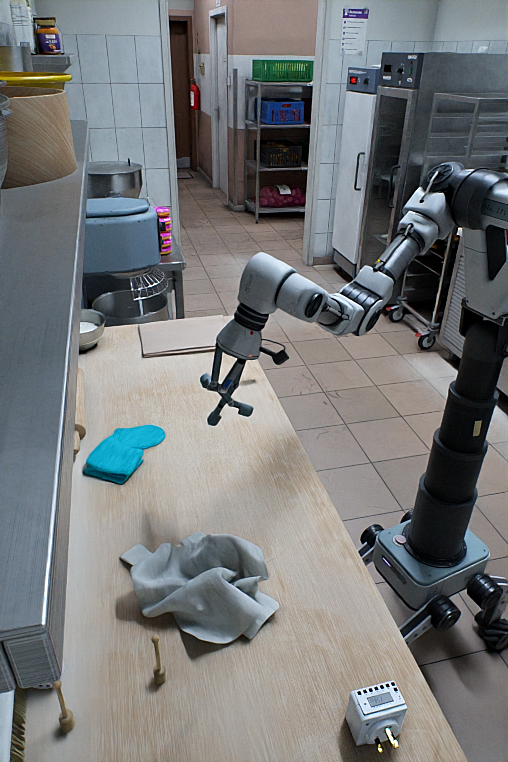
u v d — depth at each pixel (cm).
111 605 98.6
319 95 437.5
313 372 340.6
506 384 294.9
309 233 494.8
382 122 385.6
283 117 584.9
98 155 421.5
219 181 788.8
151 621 95.9
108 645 91.9
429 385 329.0
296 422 294.3
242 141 642.5
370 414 301.7
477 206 118.5
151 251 213.0
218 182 788.2
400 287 403.7
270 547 110.6
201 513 118.4
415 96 336.5
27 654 17.0
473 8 387.2
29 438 24.5
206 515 118.0
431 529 158.7
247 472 130.2
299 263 516.2
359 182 419.6
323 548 110.5
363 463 265.6
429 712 83.2
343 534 113.8
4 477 22.3
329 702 84.3
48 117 69.7
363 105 399.1
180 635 93.7
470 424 140.2
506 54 336.8
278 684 86.6
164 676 86.1
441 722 82.0
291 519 117.3
